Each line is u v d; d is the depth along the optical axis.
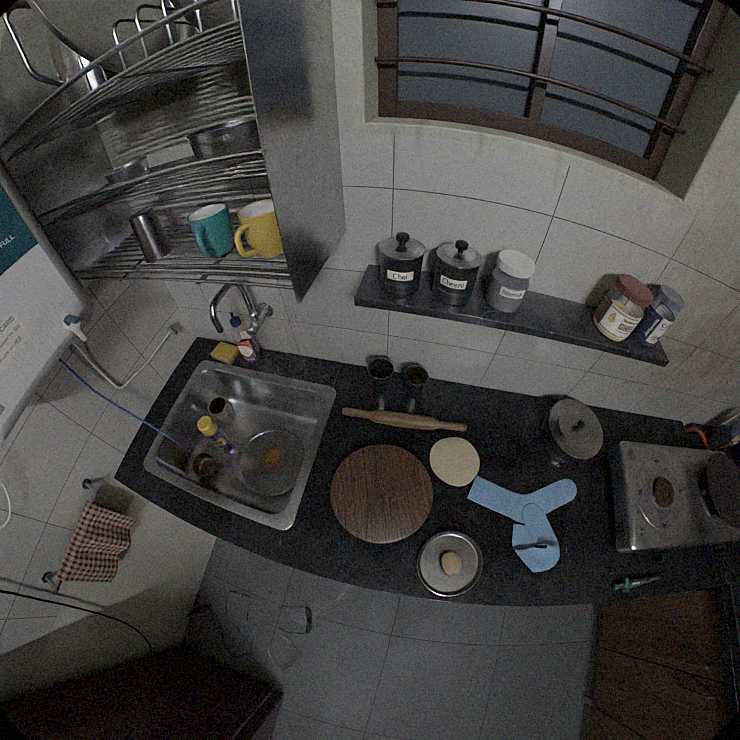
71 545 0.440
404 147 0.400
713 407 0.620
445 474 0.699
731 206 0.241
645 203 0.327
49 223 0.354
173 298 0.867
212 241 0.424
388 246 0.485
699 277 0.368
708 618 0.371
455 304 0.520
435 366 0.843
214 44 0.180
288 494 0.848
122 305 0.661
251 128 0.273
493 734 0.622
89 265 0.504
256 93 0.189
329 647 0.962
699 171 0.237
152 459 0.715
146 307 0.756
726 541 0.378
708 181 0.239
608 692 0.548
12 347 0.260
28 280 0.271
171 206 0.567
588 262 0.462
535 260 0.501
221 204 0.430
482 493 0.663
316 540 0.608
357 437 0.774
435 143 0.383
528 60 0.298
